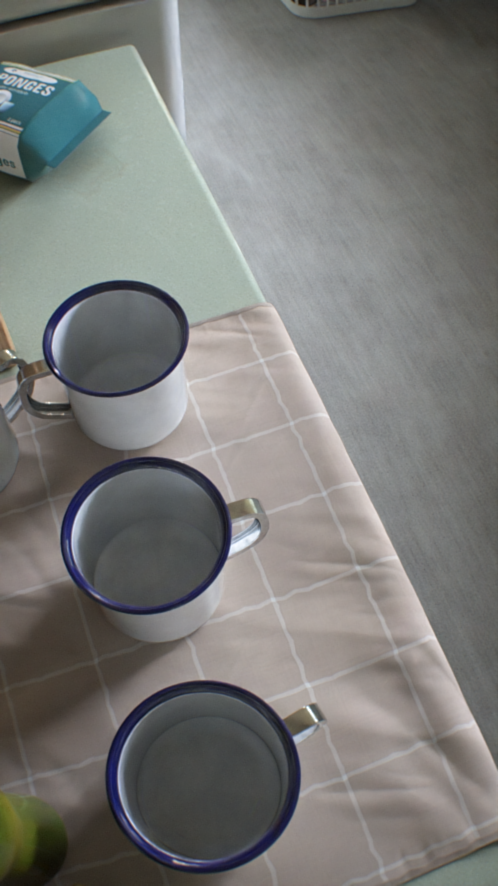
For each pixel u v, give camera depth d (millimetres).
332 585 465
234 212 1693
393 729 420
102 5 744
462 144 1826
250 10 2151
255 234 1658
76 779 406
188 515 462
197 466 506
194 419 524
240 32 2084
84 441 516
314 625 452
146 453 511
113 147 672
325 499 493
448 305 1557
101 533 451
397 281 1589
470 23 2137
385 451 1384
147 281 589
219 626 452
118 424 474
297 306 1554
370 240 1650
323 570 470
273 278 1592
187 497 439
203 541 475
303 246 1639
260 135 1834
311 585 465
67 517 400
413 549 1288
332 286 1581
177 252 604
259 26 2102
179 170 655
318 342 1508
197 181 647
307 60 2008
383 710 426
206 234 614
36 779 406
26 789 403
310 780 407
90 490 411
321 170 1767
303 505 492
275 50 2034
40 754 413
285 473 504
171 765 409
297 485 499
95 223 622
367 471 1363
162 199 636
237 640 448
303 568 470
